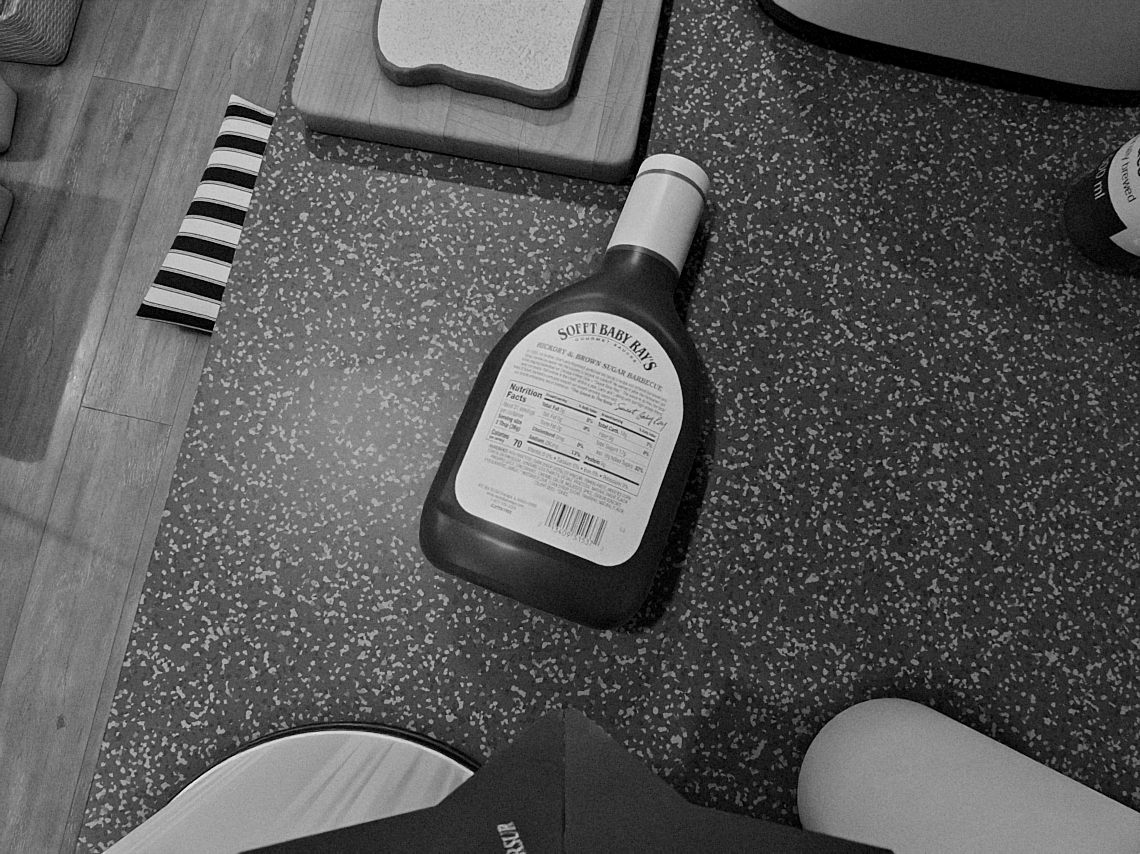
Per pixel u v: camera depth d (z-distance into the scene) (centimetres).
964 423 36.3
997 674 34.6
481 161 38.0
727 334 36.8
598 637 34.7
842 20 36.6
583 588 28.0
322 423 36.0
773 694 34.4
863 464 36.0
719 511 35.6
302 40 38.9
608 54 36.6
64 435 126.8
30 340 129.2
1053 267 37.5
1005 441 36.2
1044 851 19.5
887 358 36.7
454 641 34.6
